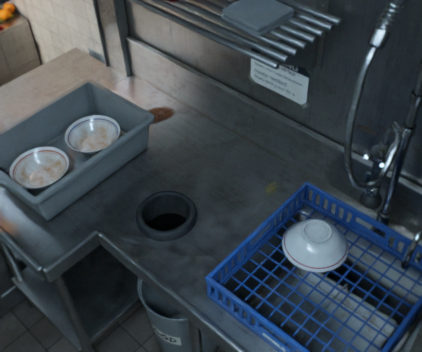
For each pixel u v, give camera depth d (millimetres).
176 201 1920
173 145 2122
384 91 1569
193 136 2155
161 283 1652
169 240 1790
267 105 1969
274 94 1911
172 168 2032
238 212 1867
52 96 2379
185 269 1711
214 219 1850
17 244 1780
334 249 1676
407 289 1617
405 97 1532
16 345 2477
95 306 2353
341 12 1527
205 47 2039
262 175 1988
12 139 2022
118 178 2007
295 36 1518
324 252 1665
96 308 2346
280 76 1833
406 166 1666
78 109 2202
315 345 1780
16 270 2402
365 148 1745
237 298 1516
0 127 2243
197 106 2236
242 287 1795
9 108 2331
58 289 1894
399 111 1572
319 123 1831
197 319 1573
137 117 2071
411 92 1394
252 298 1902
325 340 1790
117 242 1797
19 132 2034
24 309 2608
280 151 2013
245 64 1932
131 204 1913
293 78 1794
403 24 1413
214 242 1781
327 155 1845
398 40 1447
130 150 2030
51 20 2801
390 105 1583
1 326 2549
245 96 2014
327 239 1671
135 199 1929
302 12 1625
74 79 2462
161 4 1612
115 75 2472
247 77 1963
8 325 2551
